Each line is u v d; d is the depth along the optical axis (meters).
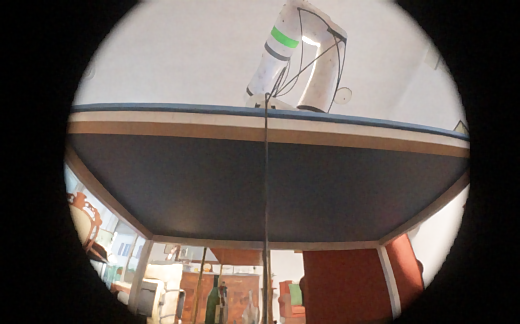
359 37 2.180
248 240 0.987
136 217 0.789
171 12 1.942
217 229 0.865
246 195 0.623
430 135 0.402
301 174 0.533
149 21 1.986
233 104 2.969
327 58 0.639
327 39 0.642
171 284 1.341
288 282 3.126
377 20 1.996
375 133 0.378
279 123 0.370
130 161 0.488
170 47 2.268
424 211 0.733
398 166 0.507
